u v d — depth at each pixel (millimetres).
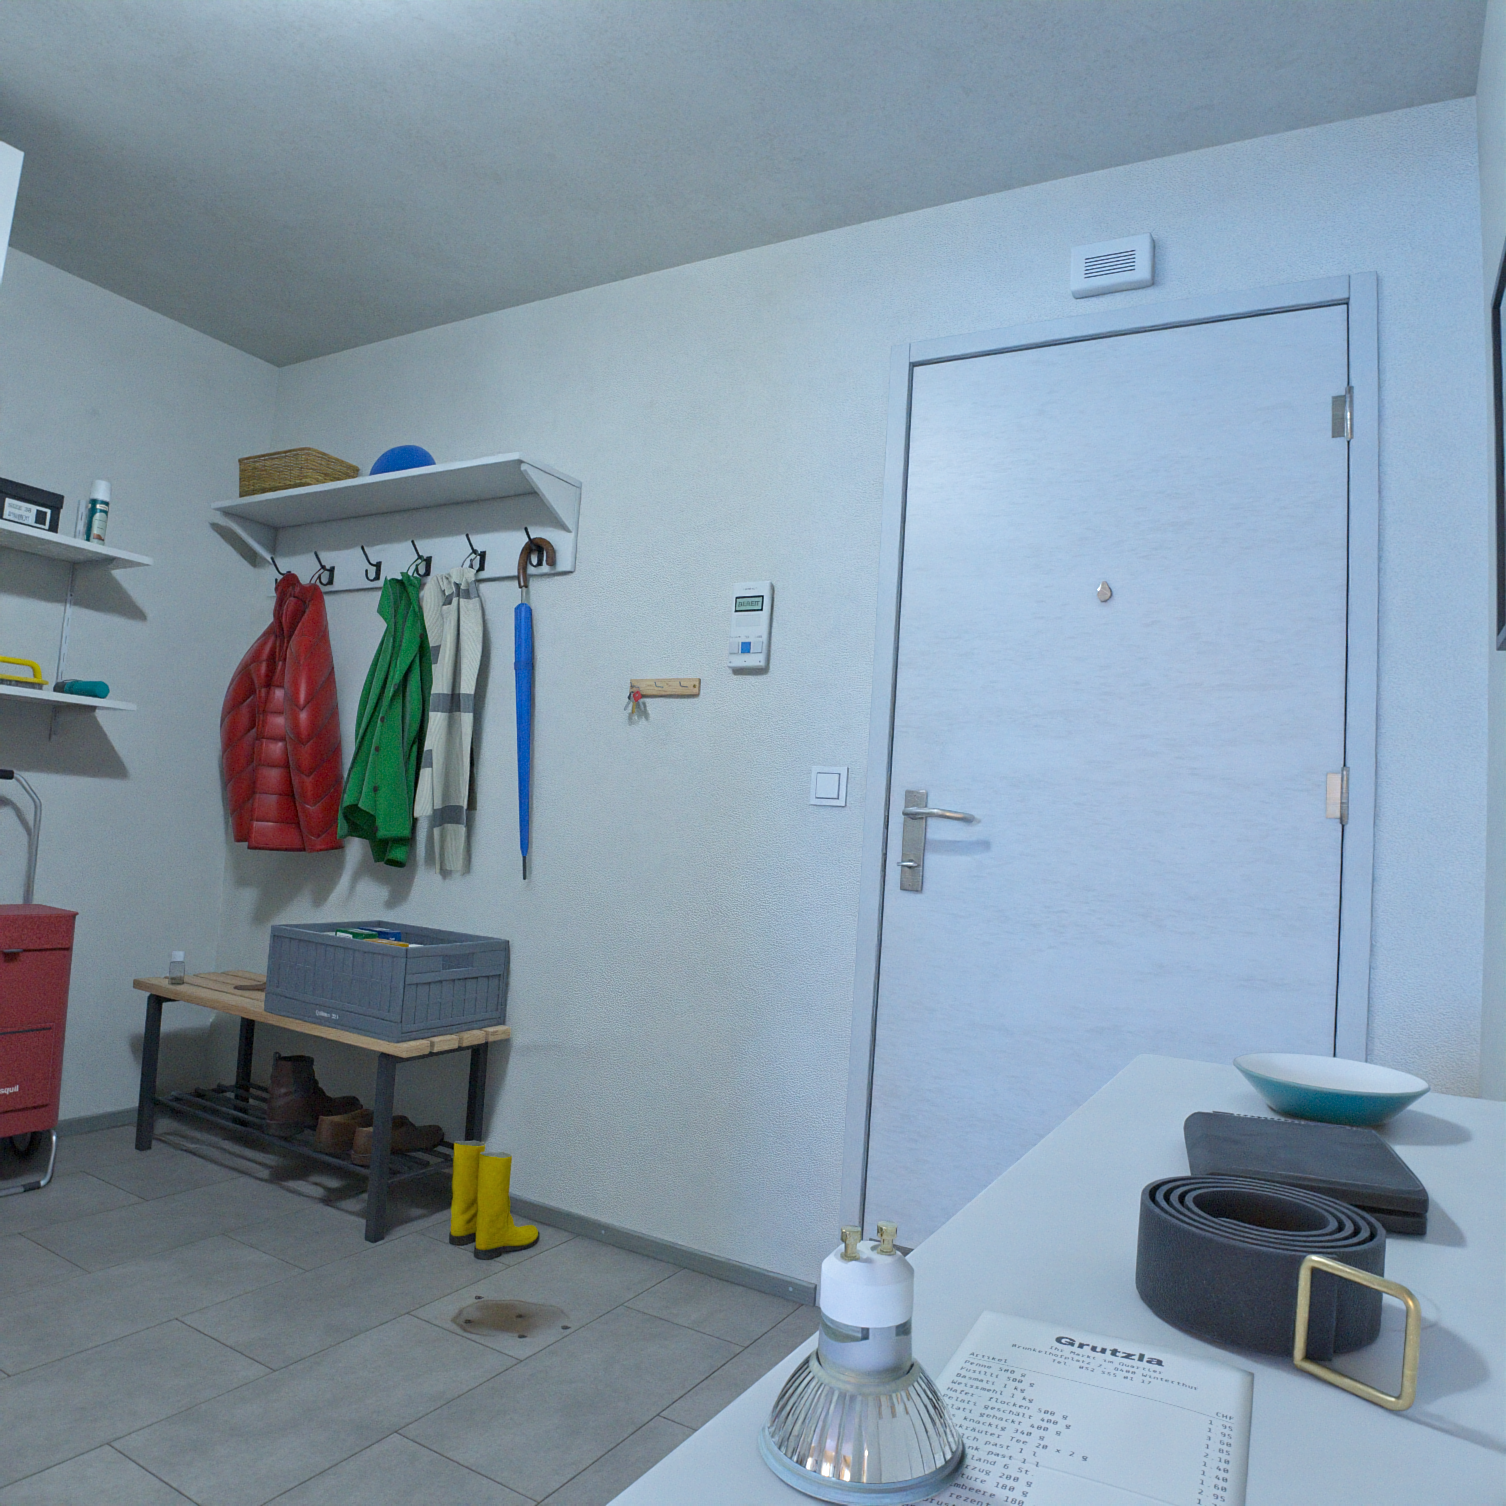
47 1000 2526
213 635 3275
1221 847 1926
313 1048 3039
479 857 2796
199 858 3248
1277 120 1955
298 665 2905
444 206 2454
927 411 2300
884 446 2340
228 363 3288
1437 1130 590
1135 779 2013
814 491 2414
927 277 2329
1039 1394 278
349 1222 2472
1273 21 1710
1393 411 1852
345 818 2829
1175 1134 558
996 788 2143
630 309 2735
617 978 2543
